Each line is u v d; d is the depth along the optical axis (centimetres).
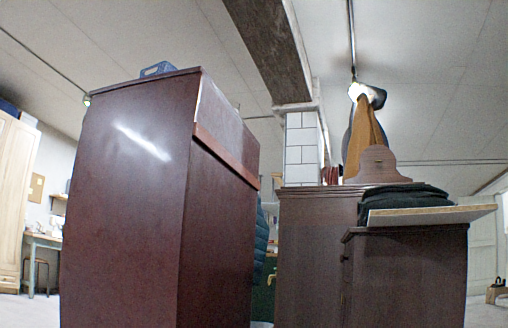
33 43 199.6
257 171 207.2
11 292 241.4
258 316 244.6
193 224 120.3
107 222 121.2
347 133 233.5
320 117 269.7
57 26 185.9
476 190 593.8
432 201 87.9
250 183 188.1
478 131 322.0
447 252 85.5
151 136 127.0
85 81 269.2
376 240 91.5
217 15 192.8
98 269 116.2
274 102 257.6
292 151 253.7
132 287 109.7
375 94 219.2
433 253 86.5
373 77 251.8
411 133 352.0
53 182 380.0
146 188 120.2
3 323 147.4
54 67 239.6
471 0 143.2
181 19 195.8
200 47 227.8
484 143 352.8
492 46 178.4
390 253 89.5
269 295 247.8
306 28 201.9
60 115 341.6
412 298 83.8
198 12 189.5
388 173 151.5
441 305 80.9
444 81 239.1
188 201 117.3
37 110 324.2
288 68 209.4
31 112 328.5
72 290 117.2
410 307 83.1
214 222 139.5
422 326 80.3
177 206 114.2
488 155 391.8
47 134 368.1
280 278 149.3
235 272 162.0
